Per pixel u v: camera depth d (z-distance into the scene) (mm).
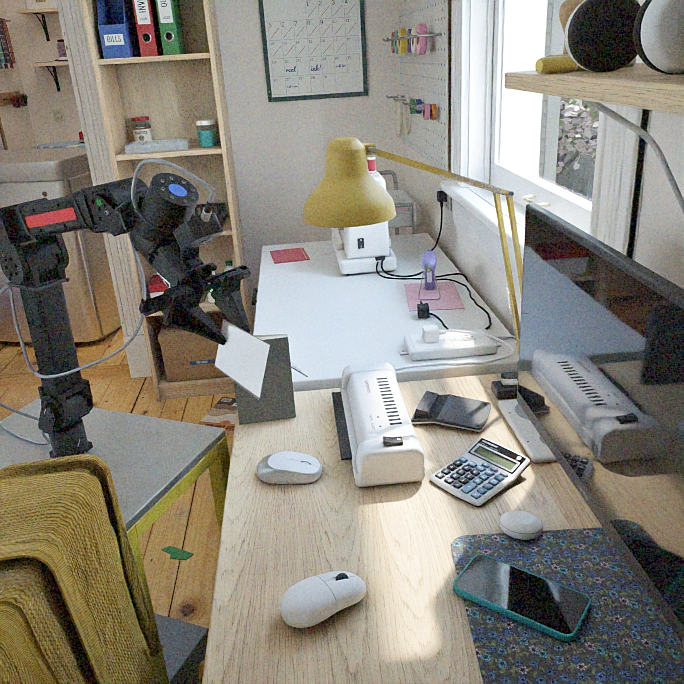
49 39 4914
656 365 603
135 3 2428
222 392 3048
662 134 910
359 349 1530
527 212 903
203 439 1264
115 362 3448
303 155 2957
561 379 833
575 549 911
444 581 873
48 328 1109
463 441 1178
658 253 946
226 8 2712
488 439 1179
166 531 2180
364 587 843
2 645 607
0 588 676
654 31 563
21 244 1065
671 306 570
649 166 950
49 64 4782
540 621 789
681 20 558
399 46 2467
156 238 888
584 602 812
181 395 3037
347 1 2732
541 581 847
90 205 914
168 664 1389
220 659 780
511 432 1196
